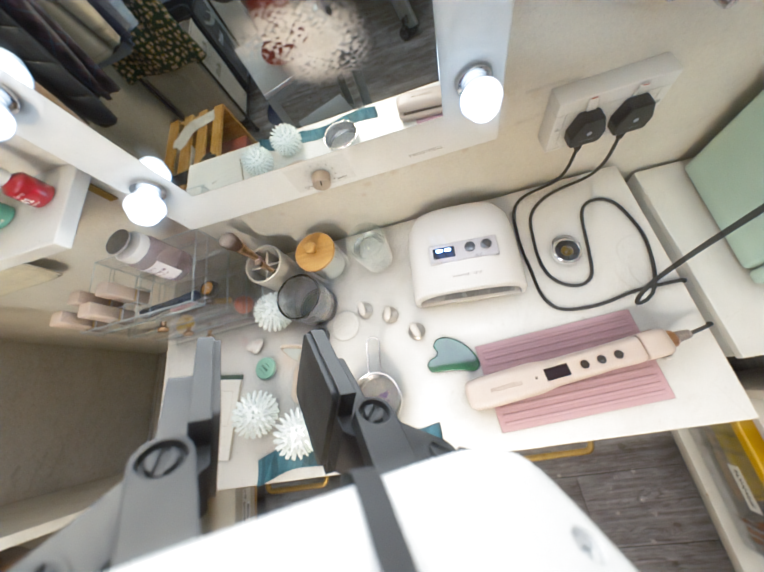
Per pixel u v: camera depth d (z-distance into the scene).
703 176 0.544
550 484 0.063
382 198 0.580
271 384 0.593
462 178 0.562
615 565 0.051
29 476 0.925
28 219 0.373
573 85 0.403
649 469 0.978
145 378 1.329
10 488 0.883
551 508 0.057
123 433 1.196
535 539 0.051
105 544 0.054
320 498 0.052
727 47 0.397
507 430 0.472
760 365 0.993
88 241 0.556
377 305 0.597
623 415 0.447
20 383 0.954
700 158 0.543
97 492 0.795
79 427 1.069
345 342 0.587
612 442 1.023
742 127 0.463
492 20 0.279
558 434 0.457
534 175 0.590
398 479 0.056
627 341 0.434
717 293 0.512
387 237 0.644
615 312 0.492
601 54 0.377
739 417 0.416
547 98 0.426
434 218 0.540
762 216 0.459
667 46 0.382
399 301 0.589
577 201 0.573
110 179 0.377
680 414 0.432
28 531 0.525
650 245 0.516
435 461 0.062
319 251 0.565
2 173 0.338
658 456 0.983
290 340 0.616
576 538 0.055
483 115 0.310
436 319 0.560
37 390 0.988
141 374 1.316
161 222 0.540
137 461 0.064
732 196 0.499
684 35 0.372
